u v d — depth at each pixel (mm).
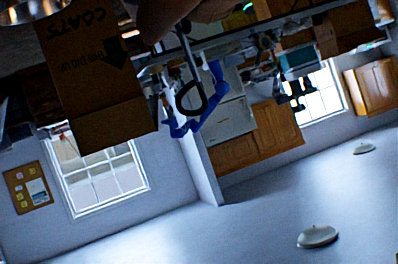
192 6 1186
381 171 5345
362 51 7865
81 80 3303
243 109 6572
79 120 3231
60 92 3273
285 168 7328
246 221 5270
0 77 6094
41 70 6156
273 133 7151
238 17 6757
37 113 6142
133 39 6837
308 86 6378
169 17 1333
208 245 4892
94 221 6884
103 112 3268
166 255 5042
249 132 7131
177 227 6048
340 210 4541
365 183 5112
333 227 4005
